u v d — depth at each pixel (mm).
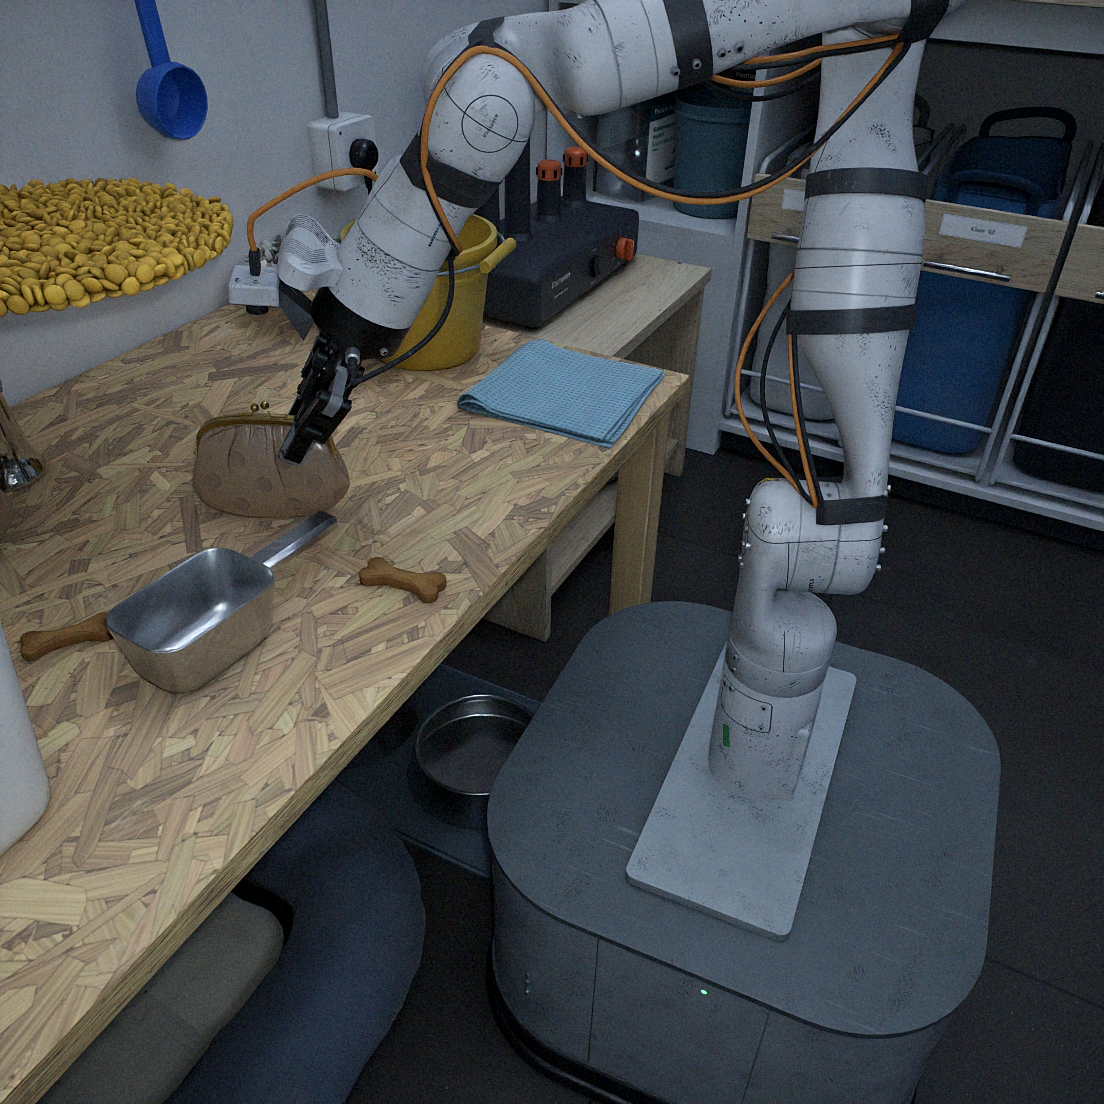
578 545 1619
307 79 1247
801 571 754
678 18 621
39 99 940
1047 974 1111
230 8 1108
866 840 899
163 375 1069
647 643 1114
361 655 711
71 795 603
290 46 1205
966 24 1422
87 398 1022
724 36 630
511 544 827
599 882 857
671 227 1809
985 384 1738
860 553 742
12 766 545
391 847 1069
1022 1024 1063
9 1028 486
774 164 1790
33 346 1014
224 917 1076
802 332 718
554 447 960
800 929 824
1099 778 1348
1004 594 1676
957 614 1630
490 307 1469
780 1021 781
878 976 791
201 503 867
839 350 708
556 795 934
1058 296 1565
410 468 922
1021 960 1124
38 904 542
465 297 1046
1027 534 1825
